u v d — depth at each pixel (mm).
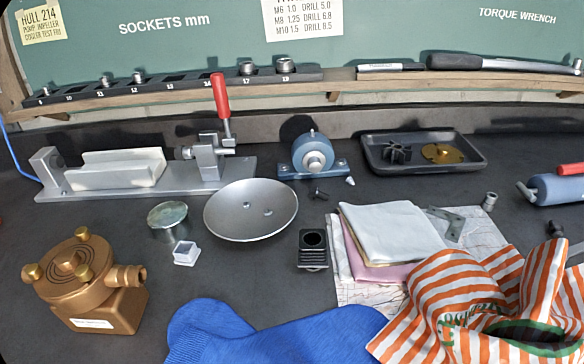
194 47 563
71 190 543
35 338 314
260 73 536
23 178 611
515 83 526
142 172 518
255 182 508
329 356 301
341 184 542
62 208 518
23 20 495
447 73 515
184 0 510
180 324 335
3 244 444
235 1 516
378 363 291
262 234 417
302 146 516
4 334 310
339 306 349
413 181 540
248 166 582
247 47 568
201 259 416
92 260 287
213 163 522
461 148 615
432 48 575
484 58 587
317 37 561
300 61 588
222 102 473
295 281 381
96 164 572
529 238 415
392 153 567
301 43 567
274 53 577
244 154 643
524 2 512
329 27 549
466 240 419
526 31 548
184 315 344
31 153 671
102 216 497
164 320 342
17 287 374
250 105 665
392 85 529
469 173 553
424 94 659
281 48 572
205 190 528
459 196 501
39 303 356
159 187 538
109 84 542
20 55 540
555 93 654
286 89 528
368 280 362
